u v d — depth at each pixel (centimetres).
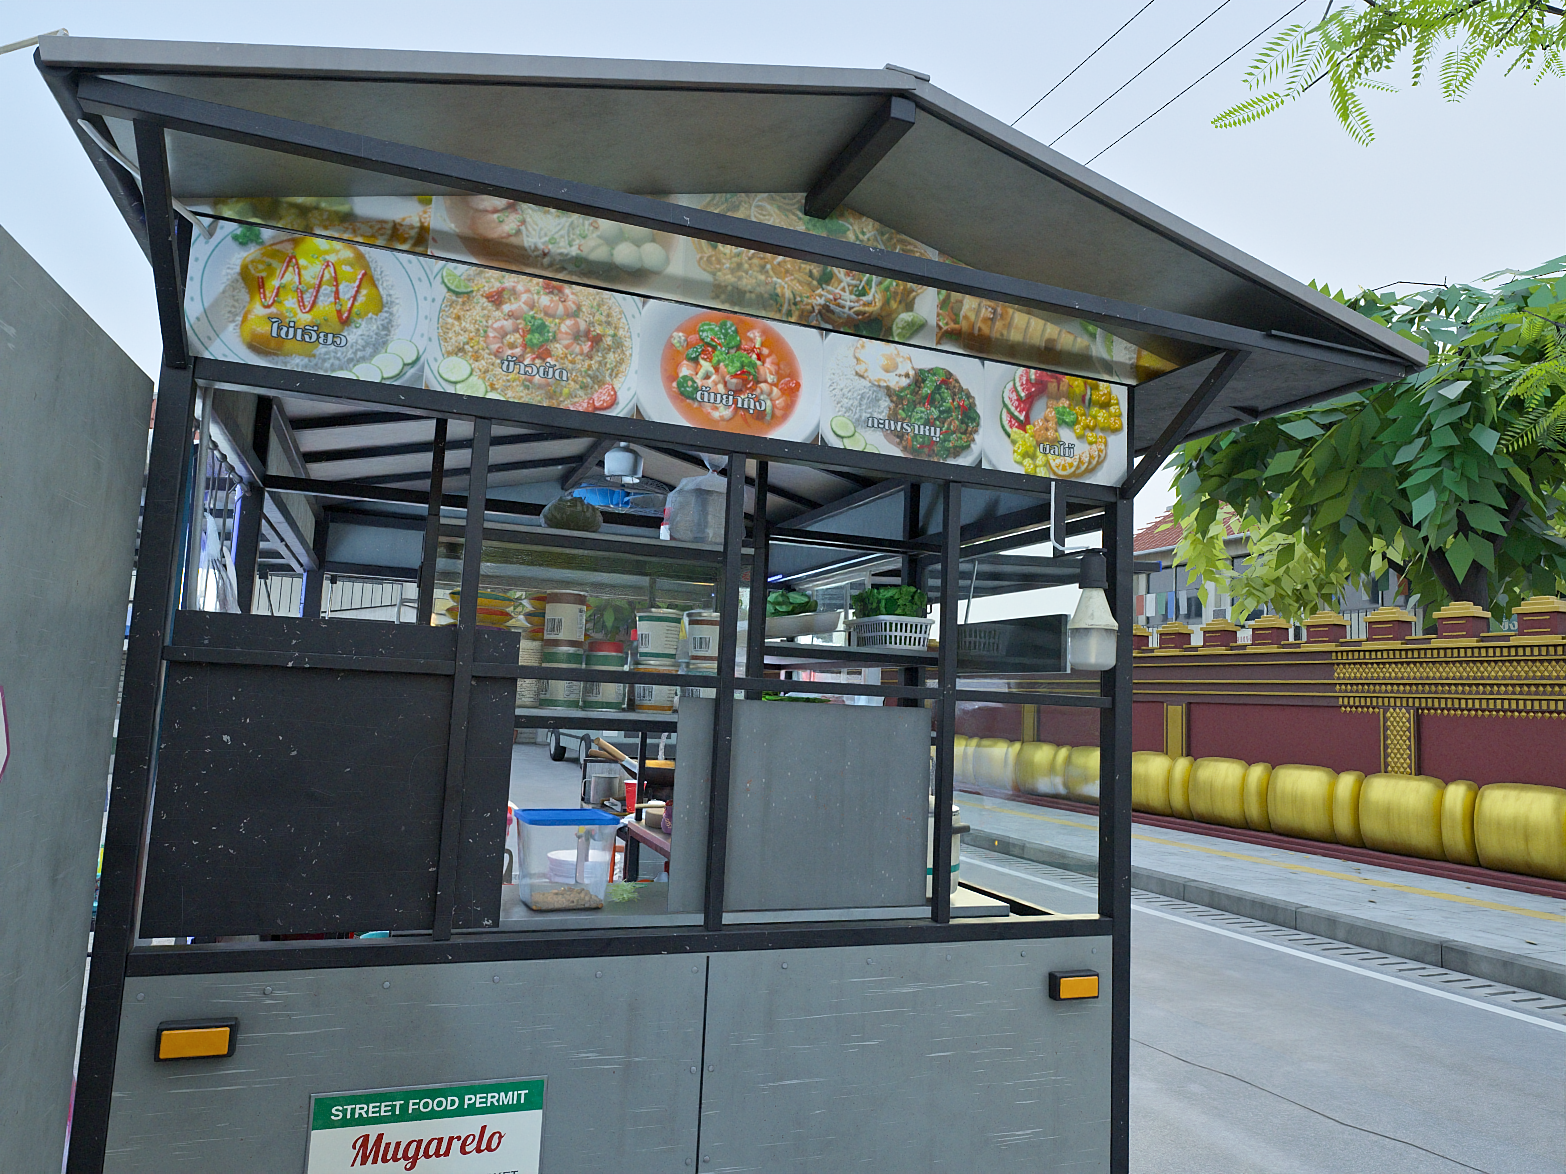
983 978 171.2
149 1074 128.7
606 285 158.6
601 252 158.8
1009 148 148.5
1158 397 198.9
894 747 172.4
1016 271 180.3
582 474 384.8
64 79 107.3
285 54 113.6
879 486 285.9
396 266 147.8
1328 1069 414.9
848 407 171.5
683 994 153.3
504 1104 142.8
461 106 128.1
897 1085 164.0
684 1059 152.4
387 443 301.1
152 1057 129.0
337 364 143.8
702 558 195.9
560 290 156.0
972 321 181.7
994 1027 171.1
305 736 140.9
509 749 150.3
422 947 141.0
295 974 135.4
